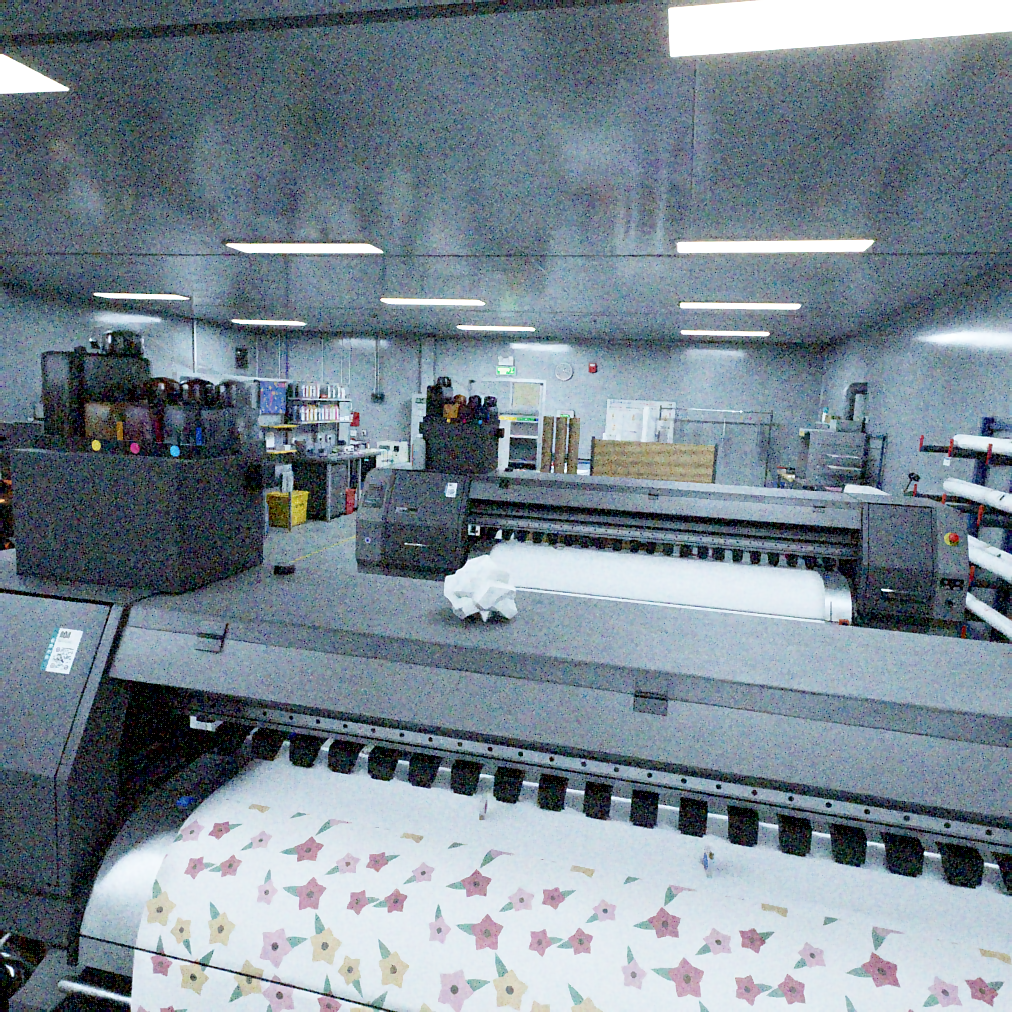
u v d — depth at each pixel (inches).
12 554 64.09
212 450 56.62
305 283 296.47
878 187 138.67
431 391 153.70
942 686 43.23
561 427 229.39
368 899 46.61
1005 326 204.40
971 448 187.50
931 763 39.21
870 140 115.23
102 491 54.74
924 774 39.10
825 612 130.23
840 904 45.70
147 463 53.49
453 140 122.85
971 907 46.22
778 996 40.80
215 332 507.73
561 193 150.99
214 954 46.82
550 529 154.07
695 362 482.13
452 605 51.99
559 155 127.84
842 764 39.97
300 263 249.90
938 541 126.40
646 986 41.91
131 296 367.45
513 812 53.92
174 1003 47.37
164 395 62.29
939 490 244.34
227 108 113.96
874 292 257.10
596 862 48.50
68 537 56.01
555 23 83.65
